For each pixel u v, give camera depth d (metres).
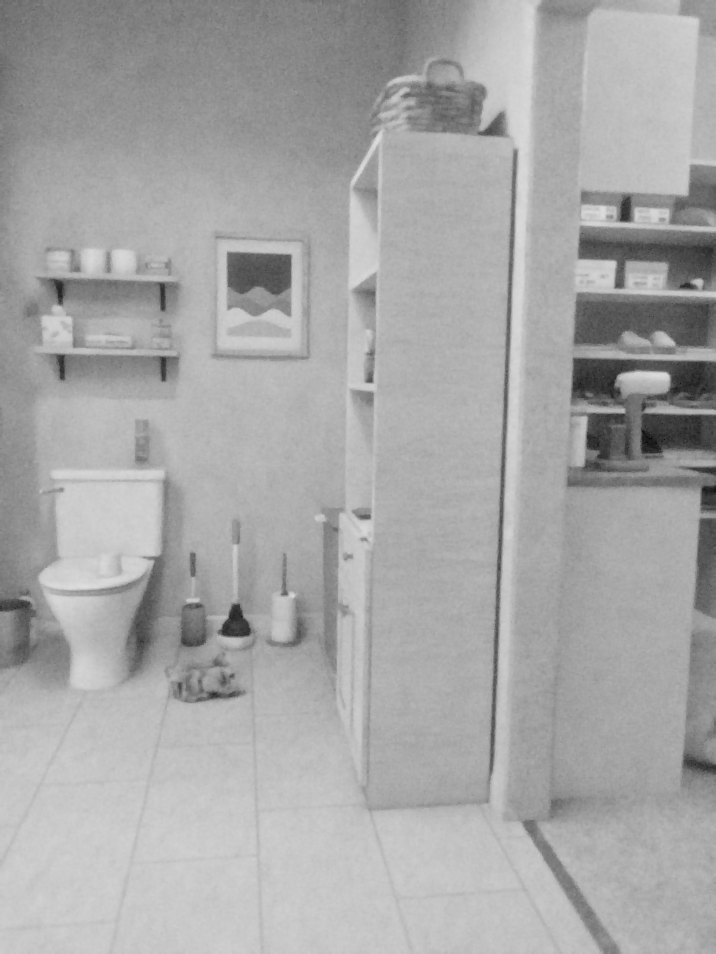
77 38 3.231
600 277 3.322
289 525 3.590
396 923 1.716
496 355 2.066
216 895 1.798
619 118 2.030
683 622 2.229
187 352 3.438
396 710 2.141
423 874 1.888
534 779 2.113
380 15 3.390
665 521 2.185
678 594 2.217
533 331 1.970
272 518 3.576
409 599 2.110
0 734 2.578
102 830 2.046
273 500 3.567
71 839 2.004
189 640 3.439
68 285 3.336
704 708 2.883
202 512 3.527
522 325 1.969
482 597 2.139
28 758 2.421
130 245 3.353
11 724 2.653
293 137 3.397
